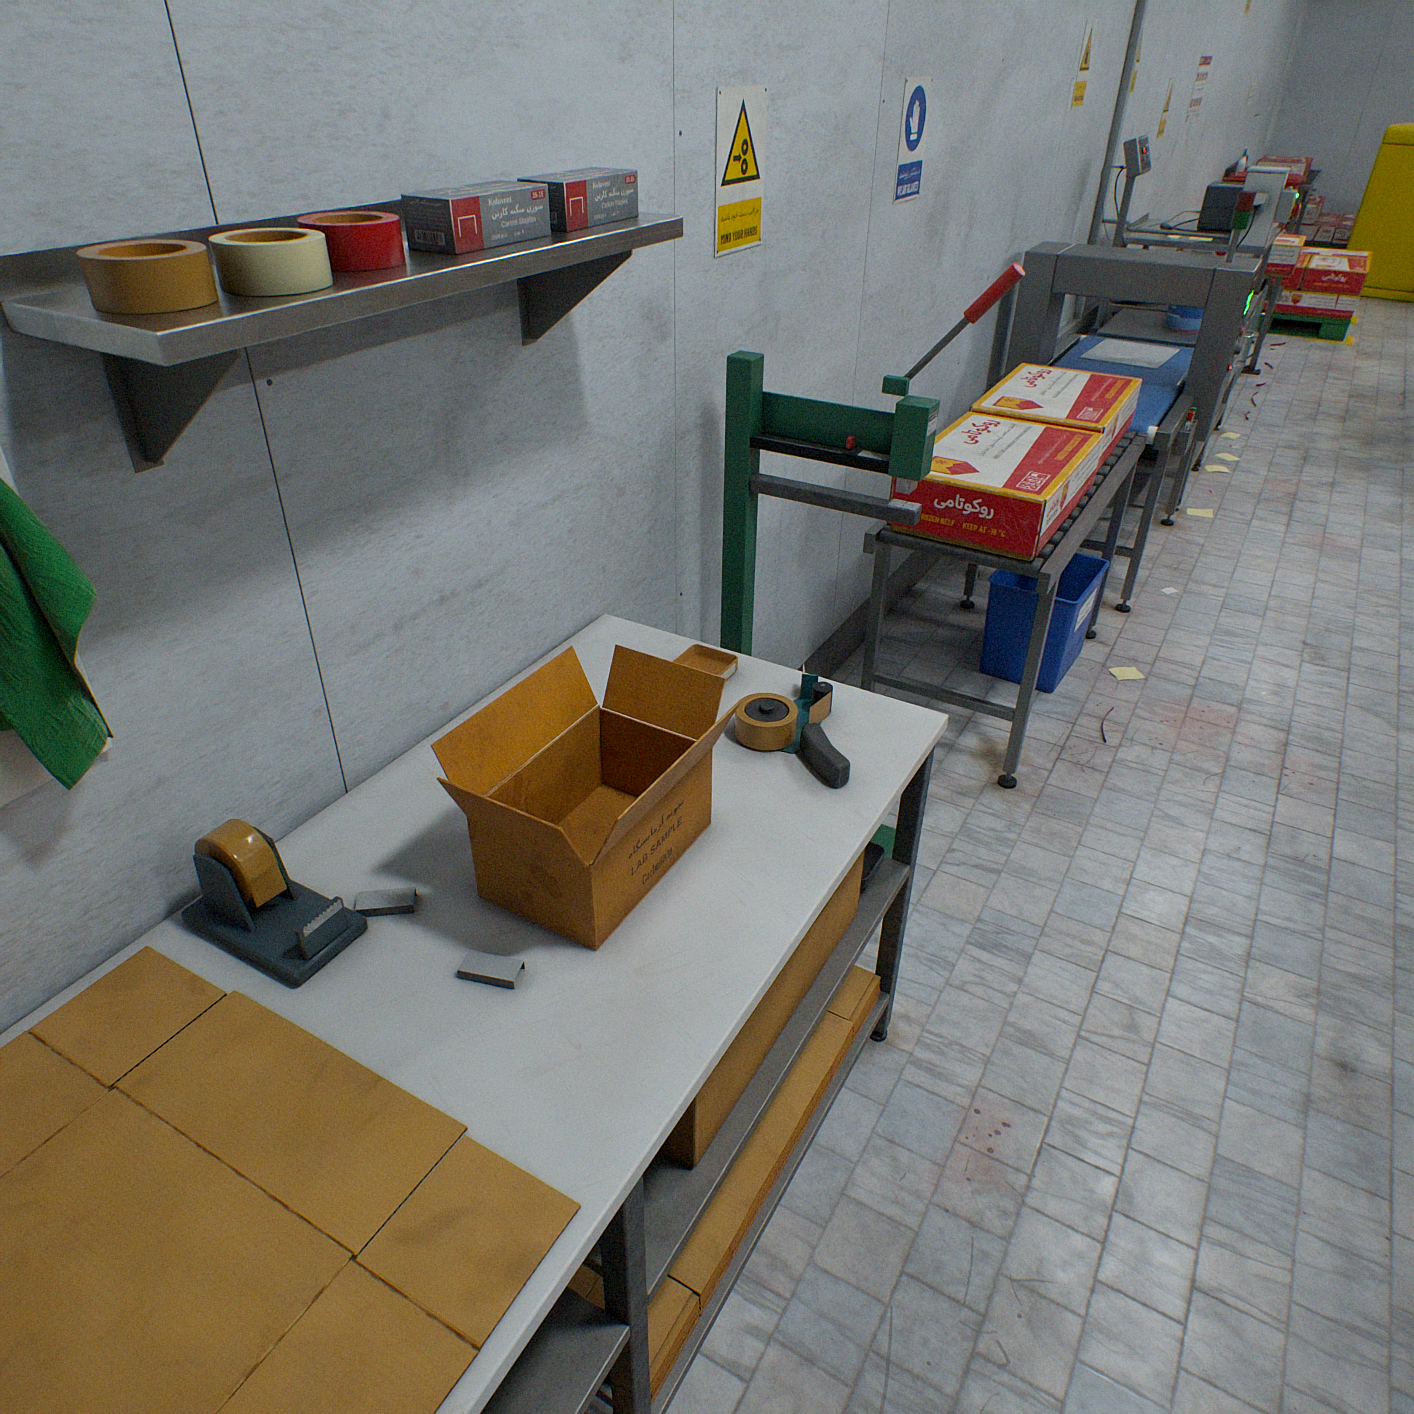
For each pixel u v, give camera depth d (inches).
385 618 62.23
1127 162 176.20
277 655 55.87
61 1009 48.46
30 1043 46.80
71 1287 37.73
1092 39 162.64
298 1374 35.31
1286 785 119.62
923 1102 83.21
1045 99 150.32
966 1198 76.33
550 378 69.46
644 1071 45.92
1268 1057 87.30
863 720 70.07
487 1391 35.45
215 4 43.38
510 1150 42.60
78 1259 38.58
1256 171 183.26
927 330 133.86
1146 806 116.06
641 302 76.20
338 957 51.51
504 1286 37.81
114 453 44.96
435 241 49.23
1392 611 157.04
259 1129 43.18
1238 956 96.97
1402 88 420.29
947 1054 87.19
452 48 54.68
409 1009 48.77
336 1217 39.98
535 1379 47.17
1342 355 288.66
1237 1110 82.91
